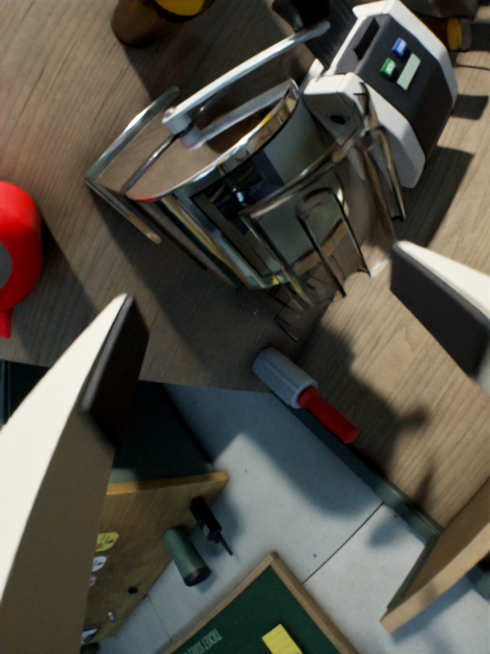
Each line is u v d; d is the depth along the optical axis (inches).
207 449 36.81
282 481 28.61
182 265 18.37
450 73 14.60
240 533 30.53
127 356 2.23
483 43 20.24
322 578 23.11
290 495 27.62
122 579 32.71
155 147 9.15
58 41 9.26
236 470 32.94
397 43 12.67
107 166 11.53
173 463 32.06
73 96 10.85
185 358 22.04
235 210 11.40
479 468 17.23
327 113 16.48
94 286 15.88
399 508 19.16
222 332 22.85
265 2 12.48
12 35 8.17
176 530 31.84
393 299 24.47
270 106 6.11
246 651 24.79
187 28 11.61
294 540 26.05
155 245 16.79
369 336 25.40
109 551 27.72
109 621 38.86
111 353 1.98
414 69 13.42
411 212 24.46
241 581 28.81
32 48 8.88
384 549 20.43
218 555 31.87
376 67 13.27
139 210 9.15
